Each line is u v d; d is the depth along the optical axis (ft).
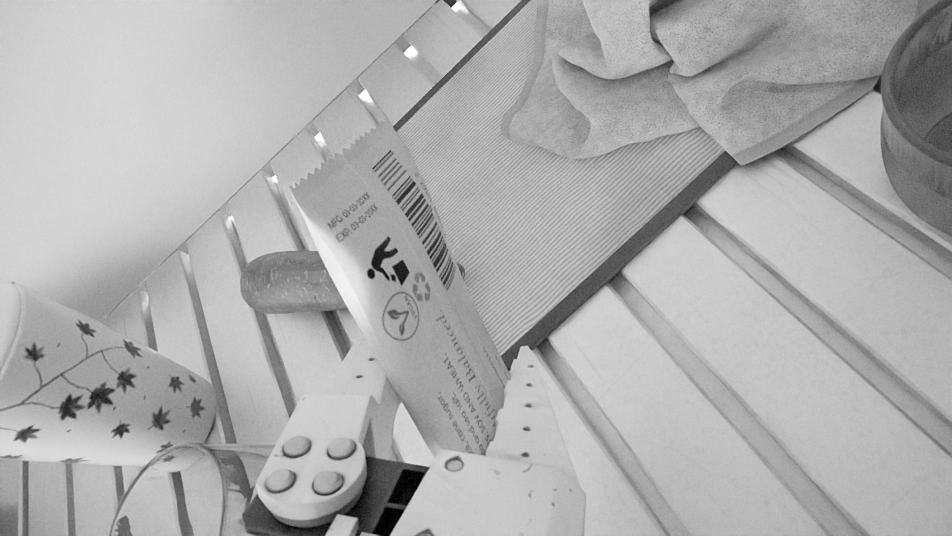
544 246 1.095
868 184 0.880
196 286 1.650
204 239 1.664
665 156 1.050
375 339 0.543
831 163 0.919
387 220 0.564
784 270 0.887
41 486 1.557
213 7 1.373
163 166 1.549
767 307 0.877
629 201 1.048
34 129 1.367
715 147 1.011
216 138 1.564
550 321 1.026
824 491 0.758
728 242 0.987
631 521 0.847
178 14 1.351
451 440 0.576
